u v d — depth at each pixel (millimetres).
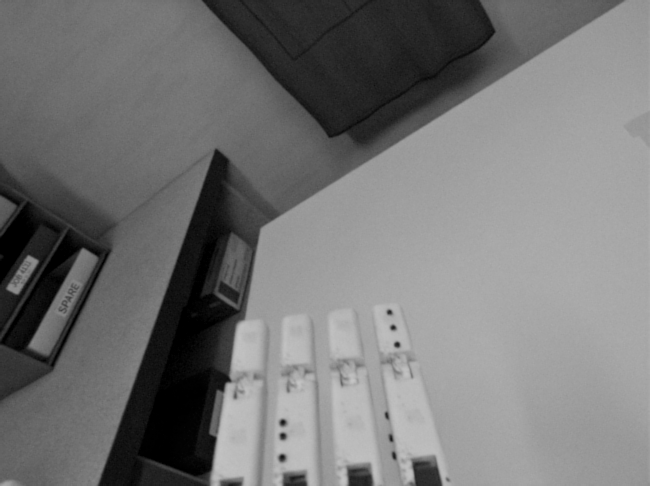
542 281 418
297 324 201
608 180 435
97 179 1160
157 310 762
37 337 926
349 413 162
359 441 153
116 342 794
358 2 770
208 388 884
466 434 382
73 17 886
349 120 923
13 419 896
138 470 644
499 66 922
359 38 808
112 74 963
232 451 156
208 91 982
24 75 973
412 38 800
